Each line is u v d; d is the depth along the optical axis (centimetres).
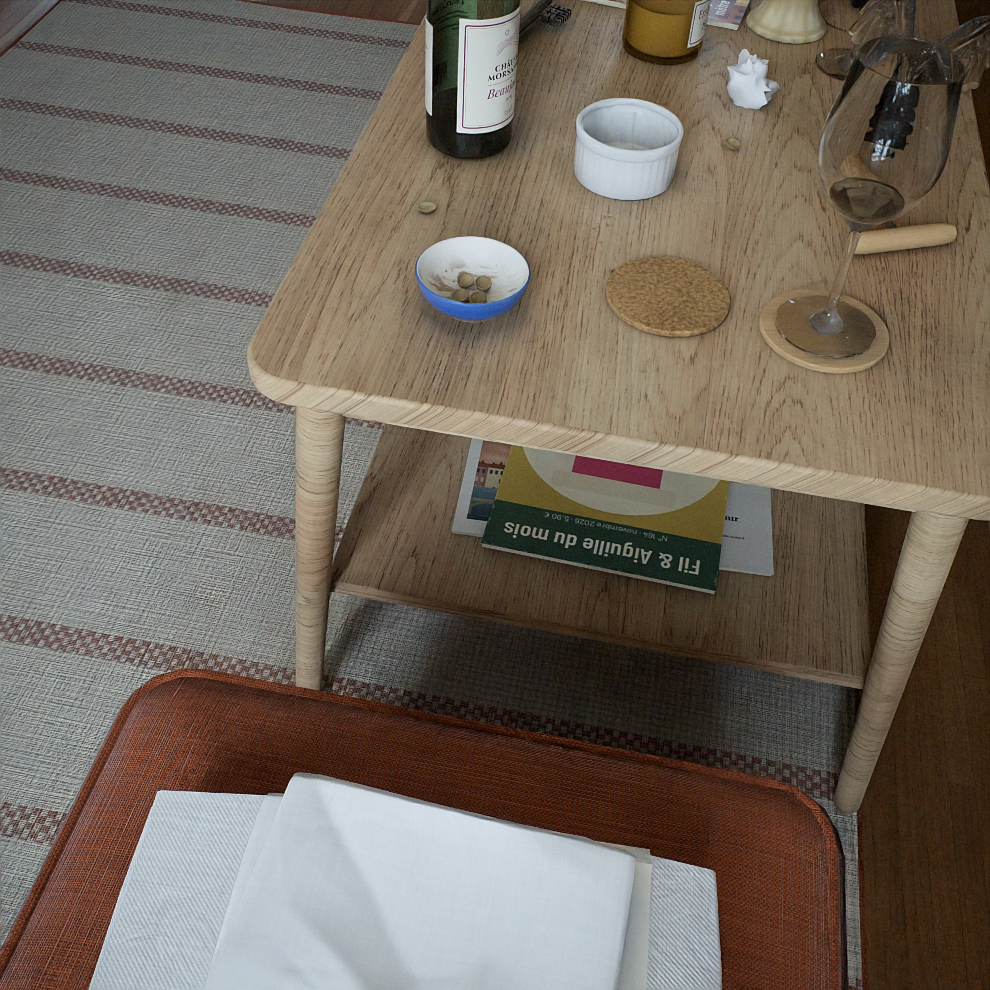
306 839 51.8
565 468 110.4
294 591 120.4
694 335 85.3
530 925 49.9
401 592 100.6
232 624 117.2
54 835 100.8
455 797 61.7
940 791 108.4
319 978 48.0
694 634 98.9
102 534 124.5
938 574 84.5
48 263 157.0
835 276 91.2
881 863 103.2
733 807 62.6
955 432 79.3
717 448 77.1
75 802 61.7
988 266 93.1
